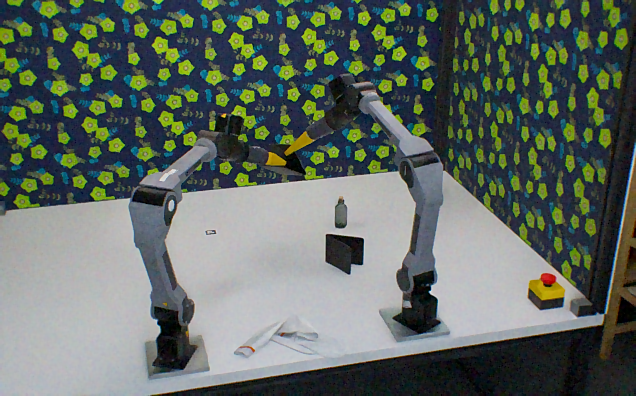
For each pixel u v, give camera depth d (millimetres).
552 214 2241
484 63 2547
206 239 2435
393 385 3084
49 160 2597
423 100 2850
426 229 1849
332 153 2844
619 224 1936
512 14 2341
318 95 2741
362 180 2862
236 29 2577
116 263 2296
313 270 2257
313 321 2015
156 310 1794
